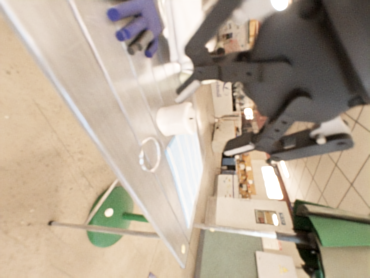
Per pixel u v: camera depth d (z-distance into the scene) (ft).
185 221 1.589
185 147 1.662
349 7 0.188
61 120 2.569
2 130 1.910
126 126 0.786
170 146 1.268
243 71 0.333
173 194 1.323
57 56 0.488
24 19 0.414
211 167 17.943
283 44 0.287
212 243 10.633
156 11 1.022
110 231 1.843
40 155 2.270
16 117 2.038
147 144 0.966
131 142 0.818
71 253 2.624
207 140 16.167
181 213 1.488
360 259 1.790
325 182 13.529
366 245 1.795
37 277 2.172
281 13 0.264
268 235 2.456
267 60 0.308
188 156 1.753
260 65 0.308
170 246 1.221
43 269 2.242
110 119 0.686
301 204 2.387
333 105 0.318
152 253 5.046
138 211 4.439
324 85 0.301
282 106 0.366
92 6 0.622
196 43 0.352
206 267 9.617
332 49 0.257
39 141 2.266
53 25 0.481
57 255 2.422
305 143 0.418
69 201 2.632
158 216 1.058
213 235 11.036
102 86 0.652
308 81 0.309
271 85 0.345
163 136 1.189
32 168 2.174
